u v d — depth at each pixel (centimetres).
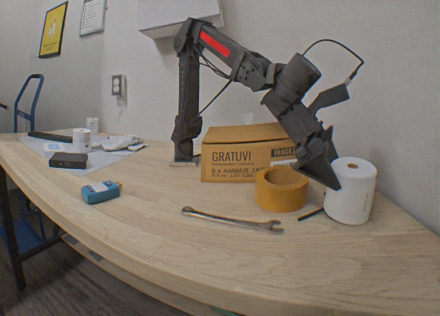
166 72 80.4
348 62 24.5
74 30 124.9
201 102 68.7
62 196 24.2
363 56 19.2
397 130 9.7
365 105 17.9
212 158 33.1
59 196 24.0
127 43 96.2
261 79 26.9
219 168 31.7
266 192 18.8
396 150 9.0
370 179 8.3
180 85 50.8
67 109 107.8
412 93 8.3
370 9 16.2
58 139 60.2
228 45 36.7
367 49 18.0
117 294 30.8
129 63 92.0
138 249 13.3
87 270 42.0
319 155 14.6
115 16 106.5
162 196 27.5
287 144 26.7
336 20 28.2
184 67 50.5
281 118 22.7
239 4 71.2
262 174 23.7
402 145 8.3
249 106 58.7
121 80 87.0
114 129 85.6
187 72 46.5
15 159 35.3
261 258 8.9
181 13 67.7
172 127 71.5
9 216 37.5
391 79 12.1
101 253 13.6
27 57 155.2
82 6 124.7
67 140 60.5
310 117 19.2
